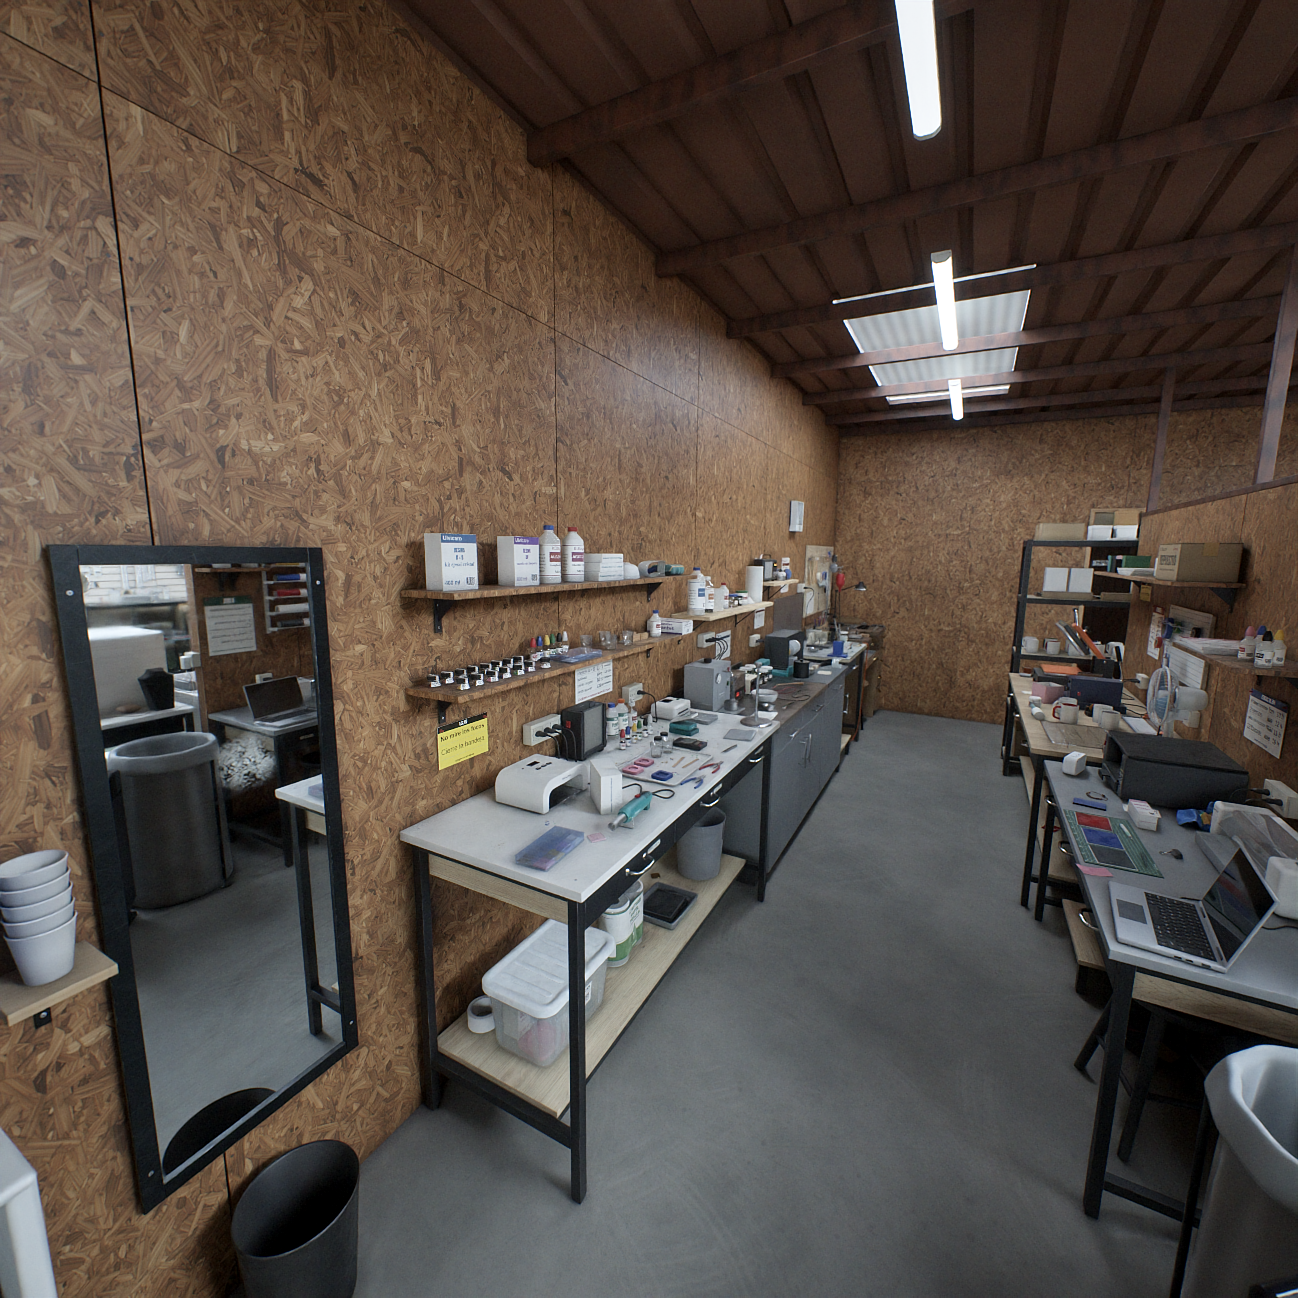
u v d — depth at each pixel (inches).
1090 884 65.73
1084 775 98.41
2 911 35.83
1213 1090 43.82
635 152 76.29
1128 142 72.39
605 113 67.85
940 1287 53.67
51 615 38.65
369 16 54.22
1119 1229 58.48
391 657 61.91
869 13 54.54
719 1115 69.78
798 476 195.05
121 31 39.36
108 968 38.73
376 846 62.17
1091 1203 59.35
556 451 83.25
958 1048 79.68
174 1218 48.01
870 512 244.38
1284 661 77.94
